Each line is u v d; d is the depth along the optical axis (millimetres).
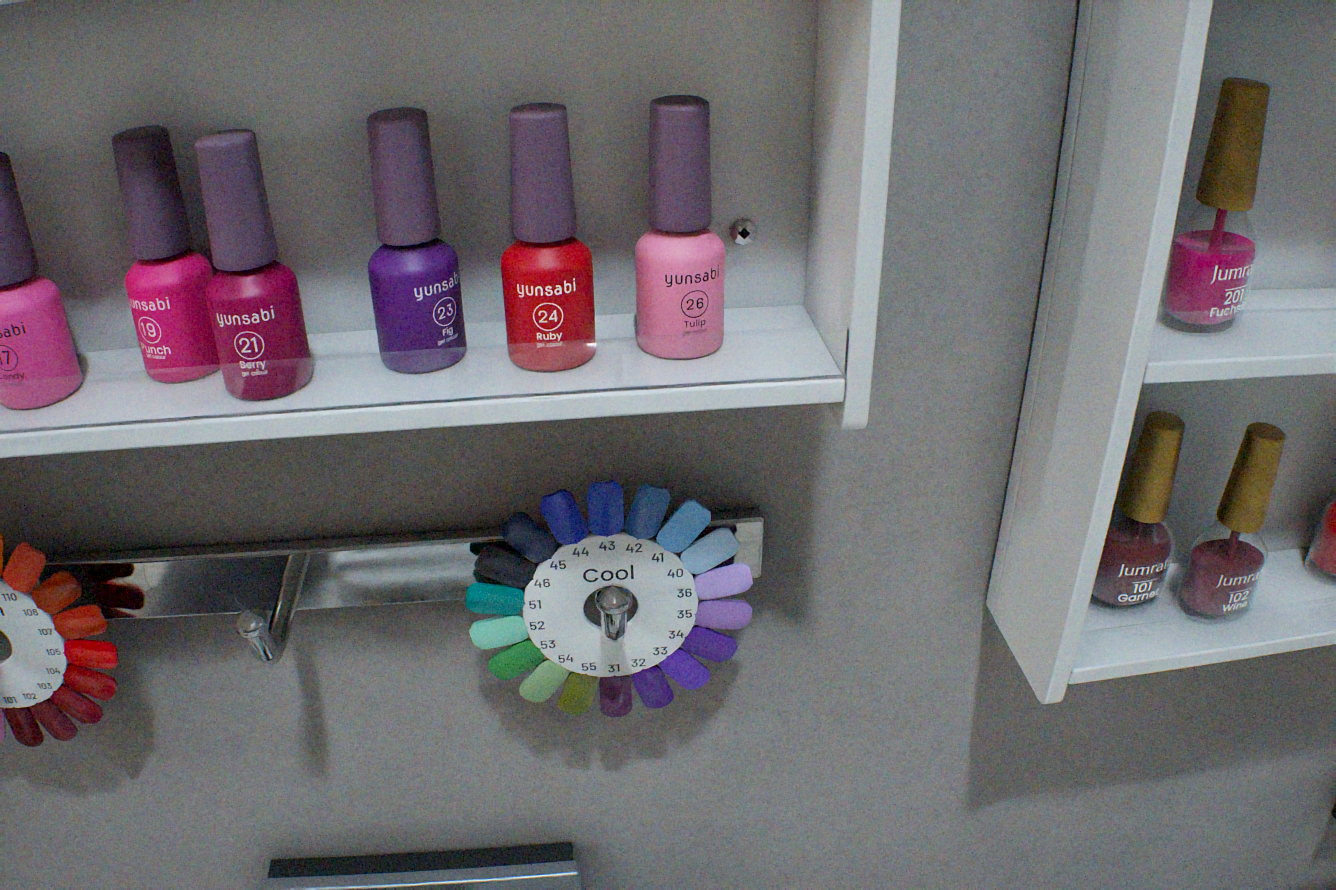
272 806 477
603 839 514
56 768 452
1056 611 390
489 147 327
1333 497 448
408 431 387
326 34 303
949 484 430
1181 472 428
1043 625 402
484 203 336
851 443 414
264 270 297
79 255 325
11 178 283
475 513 409
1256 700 530
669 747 486
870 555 443
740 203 347
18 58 291
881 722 495
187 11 293
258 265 293
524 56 315
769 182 345
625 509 416
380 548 401
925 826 541
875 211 293
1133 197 315
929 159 359
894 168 360
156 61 299
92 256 326
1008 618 436
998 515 441
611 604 357
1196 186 363
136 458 378
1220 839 592
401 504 403
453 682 451
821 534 434
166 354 314
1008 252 381
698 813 512
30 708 396
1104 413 345
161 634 420
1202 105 347
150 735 447
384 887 481
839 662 472
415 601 415
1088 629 416
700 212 312
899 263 378
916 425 414
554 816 501
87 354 340
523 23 310
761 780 505
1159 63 291
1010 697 499
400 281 307
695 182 306
